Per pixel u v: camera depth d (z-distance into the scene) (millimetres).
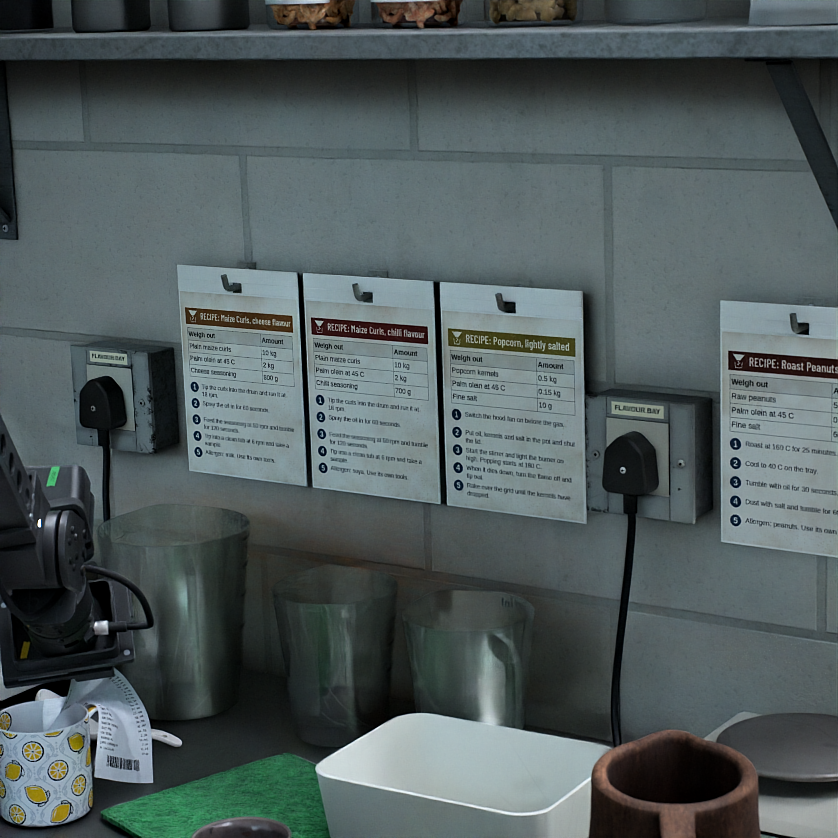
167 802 1776
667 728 1902
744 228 1762
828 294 1733
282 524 2104
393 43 1632
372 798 1559
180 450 2159
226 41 1721
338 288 1982
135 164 2116
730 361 1771
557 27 1638
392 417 1977
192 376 2103
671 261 1806
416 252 1950
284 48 1690
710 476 1819
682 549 1857
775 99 1724
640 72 1787
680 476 1792
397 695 2066
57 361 2230
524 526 1944
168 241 2112
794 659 1817
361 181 1968
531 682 1975
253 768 1844
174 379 2140
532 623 1817
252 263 2056
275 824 1577
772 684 1834
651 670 1899
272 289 2026
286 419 2048
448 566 2001
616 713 1851
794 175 1728
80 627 1647
